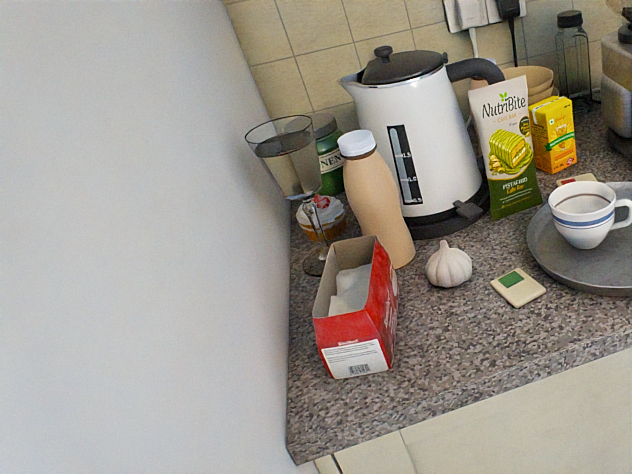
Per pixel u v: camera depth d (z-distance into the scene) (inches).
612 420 27.15
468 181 29.37
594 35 41.42
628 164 32.56
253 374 18.44
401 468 23.93
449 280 24.71
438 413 20.70
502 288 24.34
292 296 26.85
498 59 40.19
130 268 12.38
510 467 26.60
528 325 22.49
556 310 22.97
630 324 21.60
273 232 28.11
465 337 22.50
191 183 18.11
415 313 24.28
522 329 22.35
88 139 12.29
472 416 23.67
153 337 12.46
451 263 24.65
